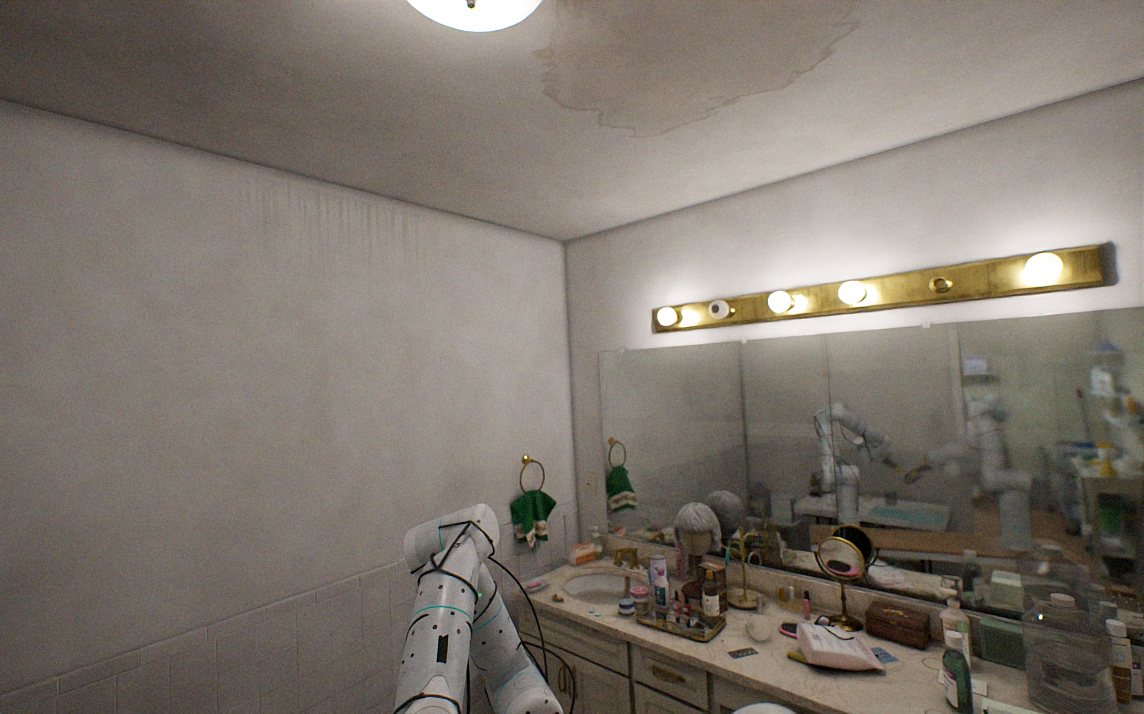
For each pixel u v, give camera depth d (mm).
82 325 1333
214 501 1526
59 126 1323
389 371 1983
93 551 1321
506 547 2362
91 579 1315
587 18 1063
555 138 1592
